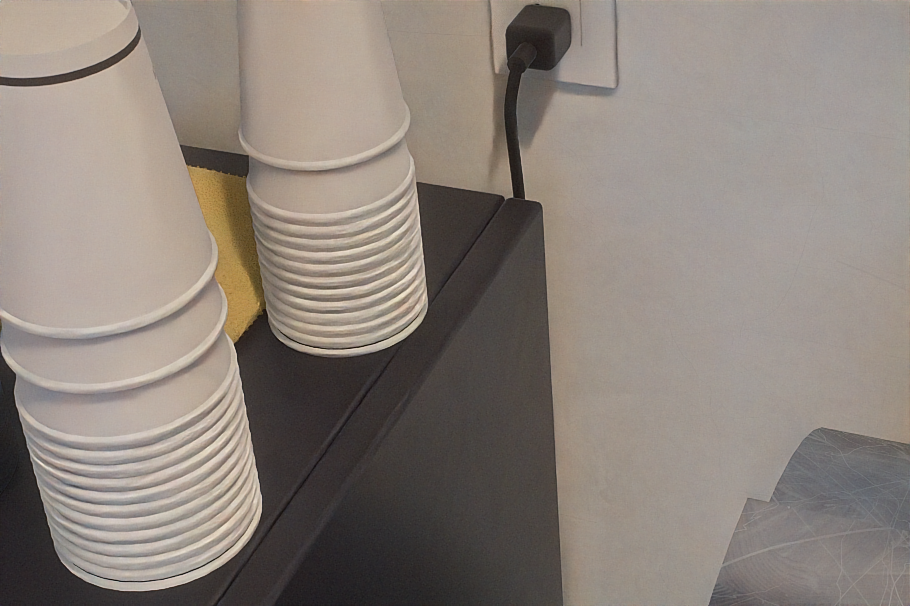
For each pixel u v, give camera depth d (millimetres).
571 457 1116
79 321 657
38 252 645
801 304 983
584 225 1011
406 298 854
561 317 1055
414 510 856
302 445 803
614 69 938
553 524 1078
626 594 1165
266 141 798
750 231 969
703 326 1018
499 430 954
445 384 867
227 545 739
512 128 917
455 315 877
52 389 676
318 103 781
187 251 670
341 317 841
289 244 826
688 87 934
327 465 790
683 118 946
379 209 819
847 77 895
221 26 1033
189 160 1022
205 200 950
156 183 650
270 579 733
